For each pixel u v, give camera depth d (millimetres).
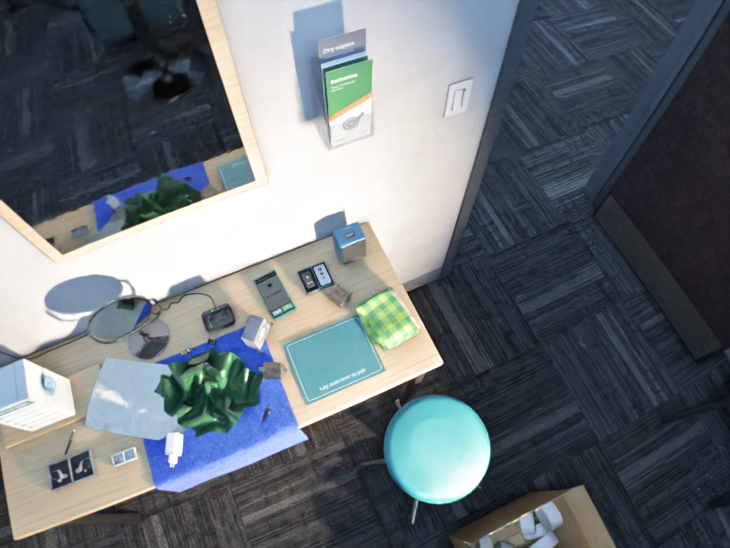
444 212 1737
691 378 2030
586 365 2074
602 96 2838
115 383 1309
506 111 2772
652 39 3119
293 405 1284
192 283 1427
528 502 1613
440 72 1103
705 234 1768
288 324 1390
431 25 968
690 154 1699
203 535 1780
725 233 1672
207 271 1407
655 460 1874
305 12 824
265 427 1254
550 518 1595
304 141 1115
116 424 1259
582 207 2457
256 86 921
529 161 2598
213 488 1863
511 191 2506
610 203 2253
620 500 1809
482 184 2528
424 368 1326
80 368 1332
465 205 1733
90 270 1167
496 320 2179
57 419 1230
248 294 1435
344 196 1381
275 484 1872
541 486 1848
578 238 2372
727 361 2059
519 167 2579
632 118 1969
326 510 1825
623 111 2781
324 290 1438
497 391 2031
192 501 1839
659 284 2124
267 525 1800
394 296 1387
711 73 1475
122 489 1181
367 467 1858
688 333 2043
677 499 1796
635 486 1831
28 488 1175
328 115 961
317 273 1450
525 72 2930
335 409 1278
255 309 1413
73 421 1250
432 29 979
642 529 1752
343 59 861
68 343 1364
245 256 1427
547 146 2648
